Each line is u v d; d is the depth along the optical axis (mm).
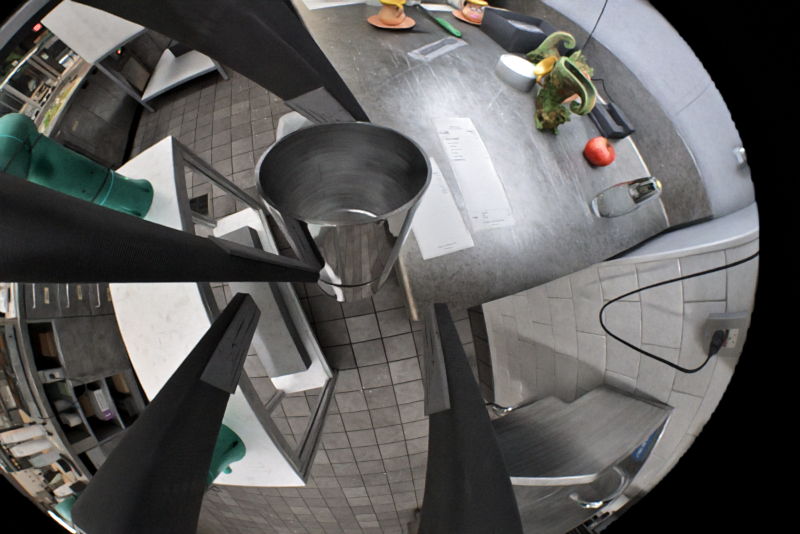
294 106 58
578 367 379
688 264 114
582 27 202
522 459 205
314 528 842
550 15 261
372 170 72
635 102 215
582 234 288
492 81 360
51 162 230
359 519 848
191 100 1637
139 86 1578
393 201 77
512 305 720
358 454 1008
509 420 357
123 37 765
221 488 999
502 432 326
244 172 1399
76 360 771
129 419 967
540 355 555
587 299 371
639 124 240
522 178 318
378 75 386
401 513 832
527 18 311
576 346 400
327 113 57
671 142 163
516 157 326
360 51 408
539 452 201
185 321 429
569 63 205
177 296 440
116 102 1315
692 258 105
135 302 451
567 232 293
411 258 318
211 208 1380
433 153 342
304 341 1033
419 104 363
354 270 65
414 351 1107
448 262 311
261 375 1165
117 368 999
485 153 333
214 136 1497
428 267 313
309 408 1103
